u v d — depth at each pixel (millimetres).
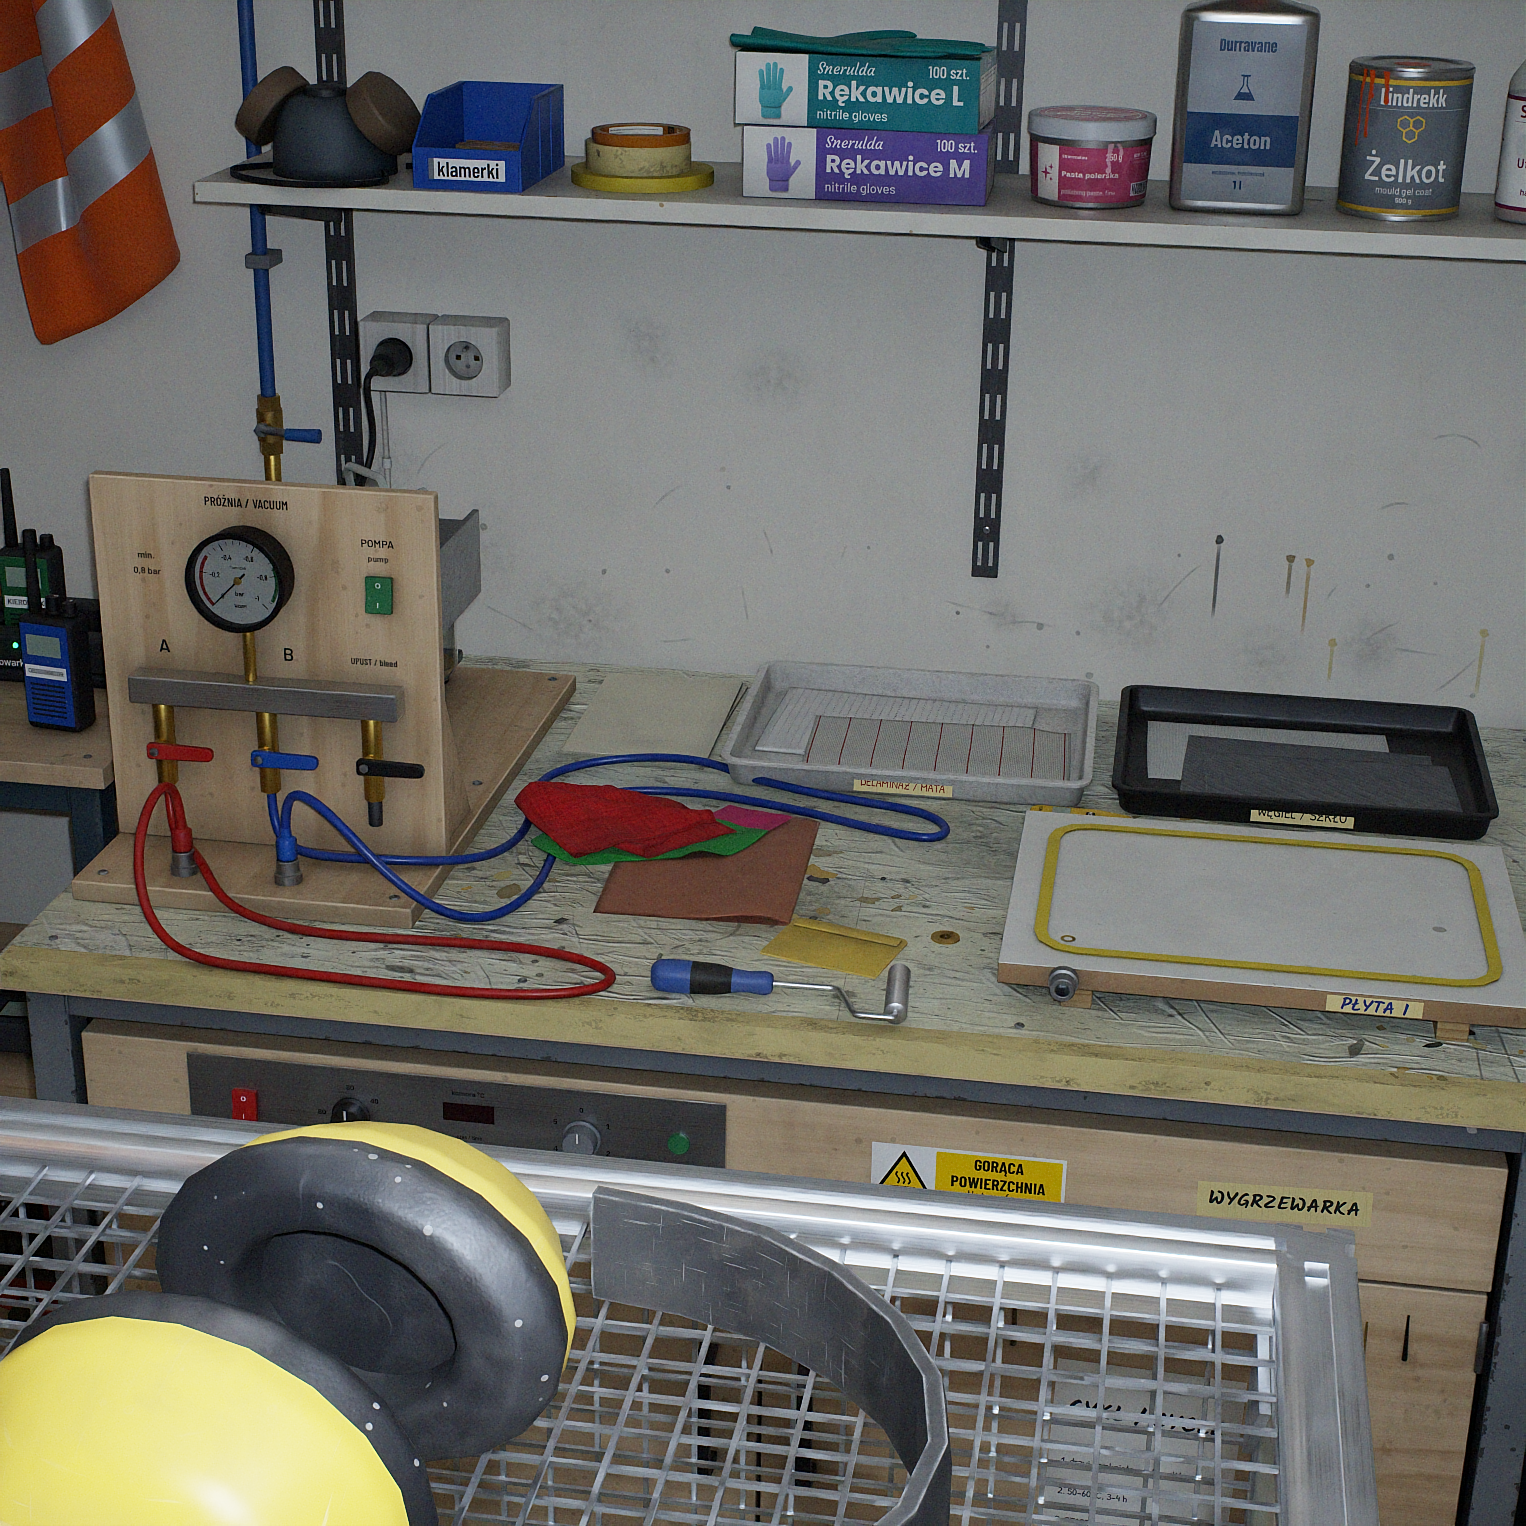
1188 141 2185
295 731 2109
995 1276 652
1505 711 2518
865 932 2045
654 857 2179
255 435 2630
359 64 2470
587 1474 2123
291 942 2021
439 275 2534
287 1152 549
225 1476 467
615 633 2645
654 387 2540
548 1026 1929
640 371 2537
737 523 2578
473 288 2534
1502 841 2247
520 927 2053
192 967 1977
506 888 2120
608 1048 1962
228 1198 552
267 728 2088
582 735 2436
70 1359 486
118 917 2059
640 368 2535
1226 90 2163
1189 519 2499
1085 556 2531
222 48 2486
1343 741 2456
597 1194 579
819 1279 554
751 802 2292
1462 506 2450
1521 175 2156
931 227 2185
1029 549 2538
